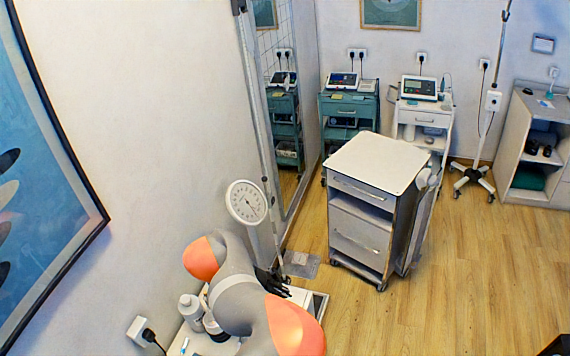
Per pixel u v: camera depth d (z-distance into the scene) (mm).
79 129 678
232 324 628
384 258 1756
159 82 934
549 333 1494
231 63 1340
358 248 1875
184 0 964
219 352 1064
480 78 2347
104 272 796
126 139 838
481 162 2808
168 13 906
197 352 1067
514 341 1527
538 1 1769
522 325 1592
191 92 1103
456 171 2847
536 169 2430
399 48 2448
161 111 966
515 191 2392
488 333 1614
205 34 1121
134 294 919
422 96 2228
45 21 524
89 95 690
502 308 1719
